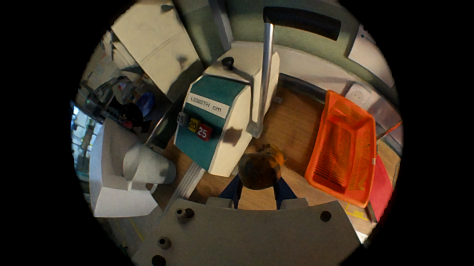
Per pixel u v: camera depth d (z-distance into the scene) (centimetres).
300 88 40.6
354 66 18.9
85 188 98.9
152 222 99.8
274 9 6.9
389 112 13.9
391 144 18.5
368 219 13.0
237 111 19.2
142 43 26.1
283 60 32.8
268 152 12.9
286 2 15.5
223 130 18.8
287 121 36.3
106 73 123.6
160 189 34.1
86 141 74.8
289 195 7.0
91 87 97.3
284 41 29.1
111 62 122.1
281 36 27.9
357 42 11.9
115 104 31.9
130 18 13.7
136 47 24.9
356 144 25.7
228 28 31.4
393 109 11.8
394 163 15.2
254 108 26.1
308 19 5.9
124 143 86.3
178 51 43.9
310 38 22.5
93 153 54.1
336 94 26.1
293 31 23.8
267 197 27.9
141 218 103.0
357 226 14.2
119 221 99.4
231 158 27.0
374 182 16.2
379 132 22.9
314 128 33.2
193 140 21.9
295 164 30.1
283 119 36.9
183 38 41.3
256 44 32.6
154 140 56.7
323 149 29.4
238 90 18.6
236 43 35.8
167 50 38.6
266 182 7.1
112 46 25.0
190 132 22.2
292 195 6.9
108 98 153.4
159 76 42.9
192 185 24.9
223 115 18.7
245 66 21.2
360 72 18.5
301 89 40.6
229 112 18.3
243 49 25.2
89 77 80.9
